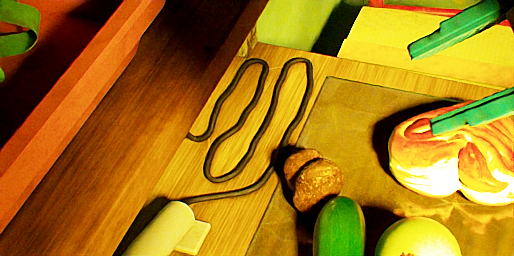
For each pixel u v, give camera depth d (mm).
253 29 1036
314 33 1489
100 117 353
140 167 331
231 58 403
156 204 873
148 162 336
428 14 1377
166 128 347
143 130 345
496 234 821
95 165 332
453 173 840
